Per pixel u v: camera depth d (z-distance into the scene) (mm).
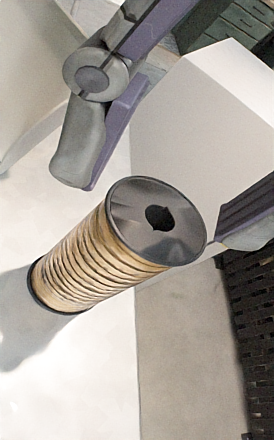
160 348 1220
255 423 1153
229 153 707
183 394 1160
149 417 1048
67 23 156
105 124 67
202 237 125
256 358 1258
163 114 701
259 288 1361
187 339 1306
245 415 1243
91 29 364
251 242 91
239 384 1314
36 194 200
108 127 67
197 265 1562
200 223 129
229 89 618
